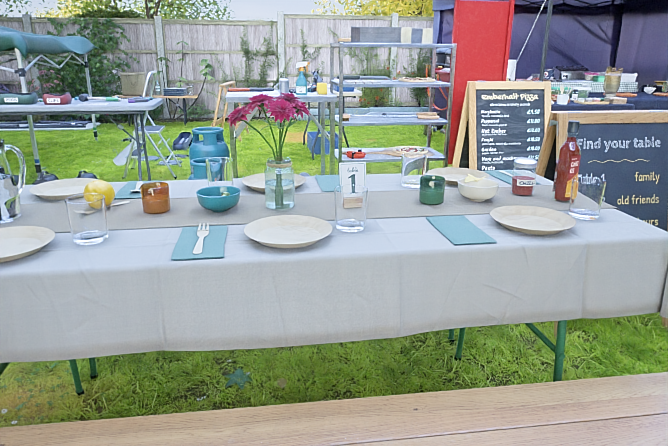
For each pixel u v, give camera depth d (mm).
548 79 7424
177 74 8647
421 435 1024
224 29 8554
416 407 1103
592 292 1225
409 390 1878
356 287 1121
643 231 1262
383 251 1123
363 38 3752
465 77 3970
